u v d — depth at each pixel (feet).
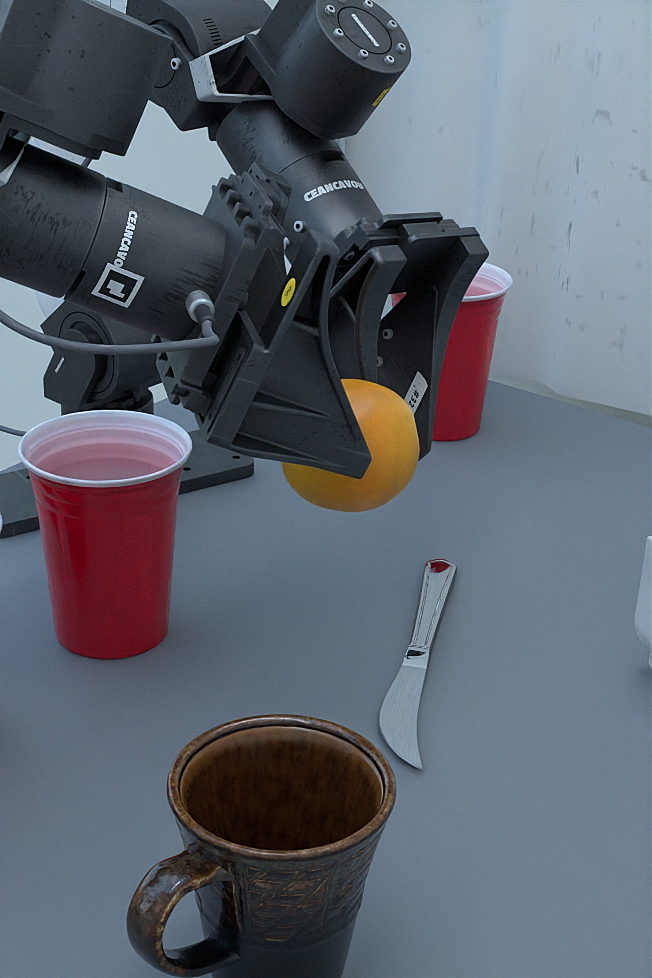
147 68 1.993
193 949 1.946
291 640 2.863
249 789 2.079
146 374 3.170
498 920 2.198
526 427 3.804
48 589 3.001
